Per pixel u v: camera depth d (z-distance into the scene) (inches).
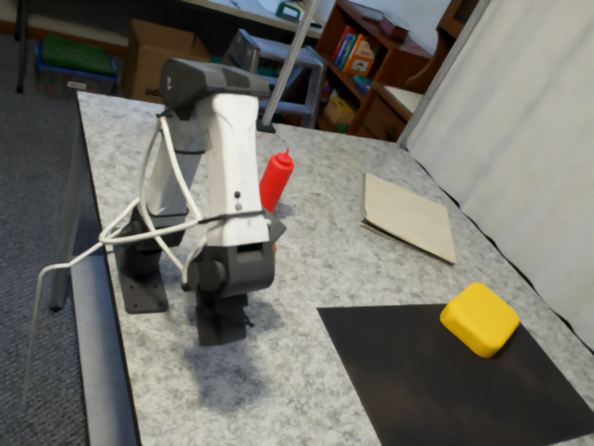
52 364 60.72
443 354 40.08
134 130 48.06
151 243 30.45
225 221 22.93
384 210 53.88
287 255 42.30
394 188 58.36
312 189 52.66
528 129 55.99
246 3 112.31
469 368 40.00
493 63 60.64
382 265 46.73
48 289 68.72
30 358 36.49
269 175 41.45
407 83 88.62
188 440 26.64
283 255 42.09
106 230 27.45
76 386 59.78
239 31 91.31
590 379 45.57
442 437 33.44
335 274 42.86
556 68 54.08
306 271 41.63
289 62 54.41
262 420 29.28
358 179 58.73
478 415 36.33
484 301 45.08
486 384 39.30
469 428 35.01
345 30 108.54
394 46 92.80
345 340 36.97
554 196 53.25
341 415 31.75
